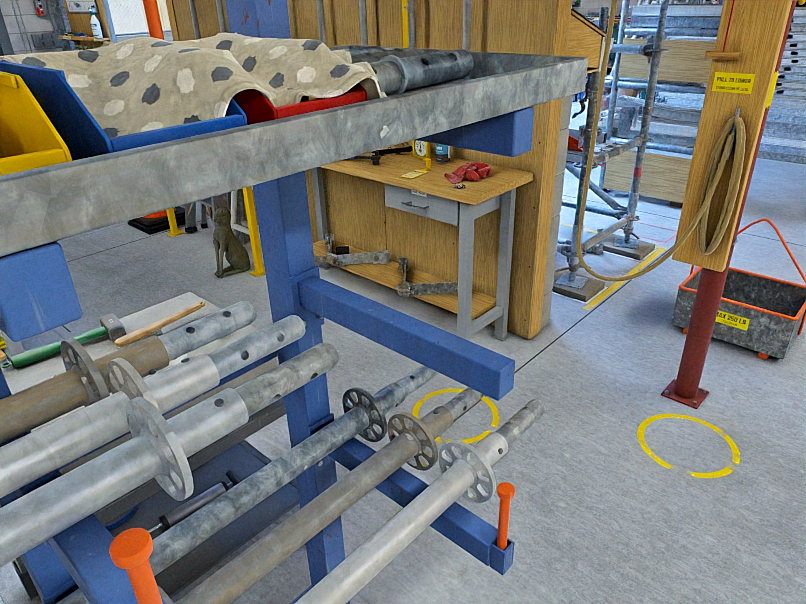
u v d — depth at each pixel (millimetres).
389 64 692
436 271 3222
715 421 2384
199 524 957
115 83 489
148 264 3931
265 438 2369
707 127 2036
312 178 3668
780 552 1835
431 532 1939
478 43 2545
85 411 670
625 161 4705
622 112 3538
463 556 1854
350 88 502
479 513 2003
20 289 329
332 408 2527
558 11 2280
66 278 345
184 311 1672
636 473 2145
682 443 2277
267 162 424
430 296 2982
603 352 2849
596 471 2159
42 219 327
